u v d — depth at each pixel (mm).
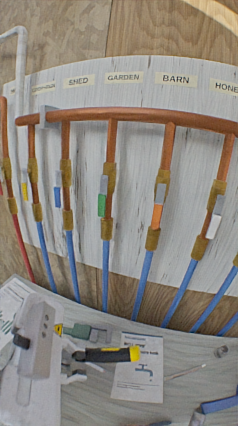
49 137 408
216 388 271
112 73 300
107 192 365
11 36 246
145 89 300
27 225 579
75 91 338
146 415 225
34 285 588
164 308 576
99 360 208
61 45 301
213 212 296
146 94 304
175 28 227
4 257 797
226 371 313
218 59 236
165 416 220
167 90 289
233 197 338
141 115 278
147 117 278
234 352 366
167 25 227
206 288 461
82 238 516
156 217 325
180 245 428
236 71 225
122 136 358
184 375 323
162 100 301
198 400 249
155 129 332
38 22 271
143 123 334
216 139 302
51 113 322
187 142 324
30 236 600
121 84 307
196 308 534
